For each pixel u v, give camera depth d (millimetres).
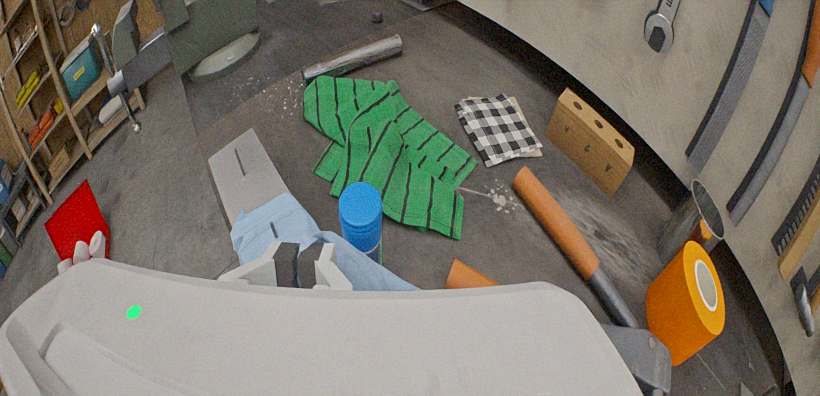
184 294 65
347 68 386
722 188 216
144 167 1404
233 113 341
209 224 1250
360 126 291
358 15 514
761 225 159
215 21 359
